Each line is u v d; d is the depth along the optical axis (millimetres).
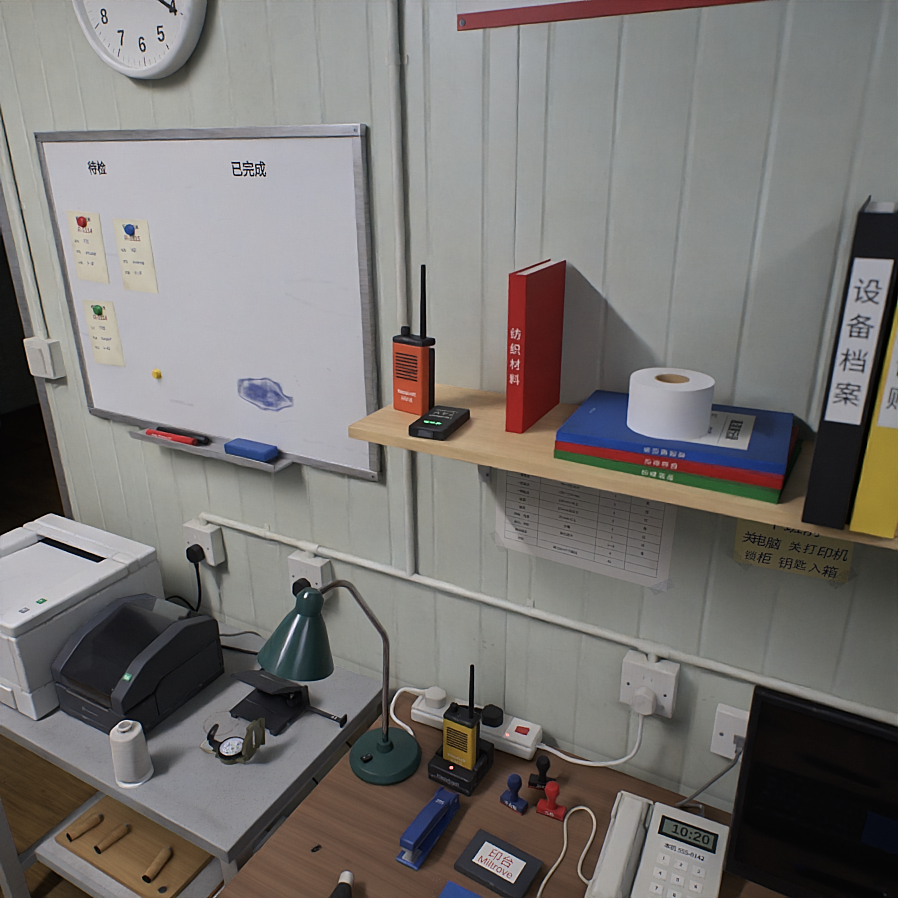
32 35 1452
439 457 1311
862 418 726
